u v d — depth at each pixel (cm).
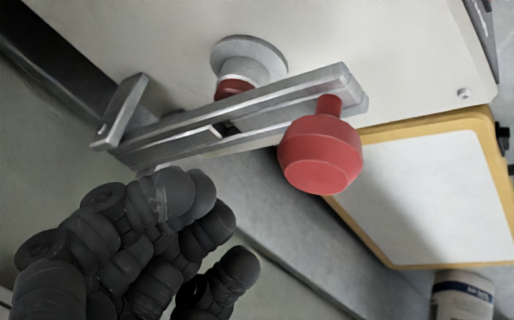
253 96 15.7
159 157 20.1
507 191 35.3
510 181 35.2
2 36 23.2
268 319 41.1
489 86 16.7
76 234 8.5
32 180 26.1
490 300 54.1
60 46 26.2
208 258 36.5
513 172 33.8
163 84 21.5
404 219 43.5
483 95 17.0
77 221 8.7
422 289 62.6
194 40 18.6
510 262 45.7
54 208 27.0
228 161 36.6
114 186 9.6
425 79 17.2
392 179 38.3
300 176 13.3
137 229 9.4
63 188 27.7
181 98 22.1
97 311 9.0
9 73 25.5
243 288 12.9
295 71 18.7
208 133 17.7
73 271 7.9
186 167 33.1
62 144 28.0
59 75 25.9
